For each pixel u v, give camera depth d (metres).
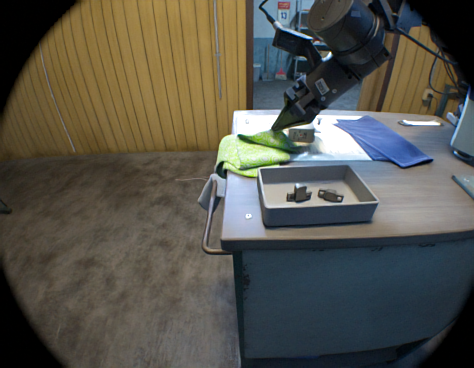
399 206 0.269
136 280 1.046
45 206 1.508
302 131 0.411
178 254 1.174
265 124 0.506
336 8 0.200
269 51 4.950
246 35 1.553
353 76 0.267
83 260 1.133
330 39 0.222
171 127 2.010
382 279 0.297
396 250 0.255
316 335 0.432
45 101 1.814
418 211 0.260
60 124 1.963
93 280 1.037
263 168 0.294
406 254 0.261
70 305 0.921
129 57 1.636
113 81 1.746
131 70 1.699
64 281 1.022
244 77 1.748
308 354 0.525
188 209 1.467
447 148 0.410
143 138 2.076
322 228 0.243
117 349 0.786
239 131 0.475
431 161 0.359
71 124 1.968
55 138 2.053
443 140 0.443
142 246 1.219
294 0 4.280
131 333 0.842
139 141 2.094
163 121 1.974
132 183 1.729
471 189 0.282
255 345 0.468
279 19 4.513
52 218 1.403
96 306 0.928
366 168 0.345
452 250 0.261
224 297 0.979
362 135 0.446
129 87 1.783
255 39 4.794
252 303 0.334
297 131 0.412
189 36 1.560
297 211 0.233
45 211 1.462
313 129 0.405
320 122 0.495
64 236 1.272
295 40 0.277
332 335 0.436
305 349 0.495
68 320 0.862
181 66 1.693
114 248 1.205
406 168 0.344
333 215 0.240
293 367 0.676
